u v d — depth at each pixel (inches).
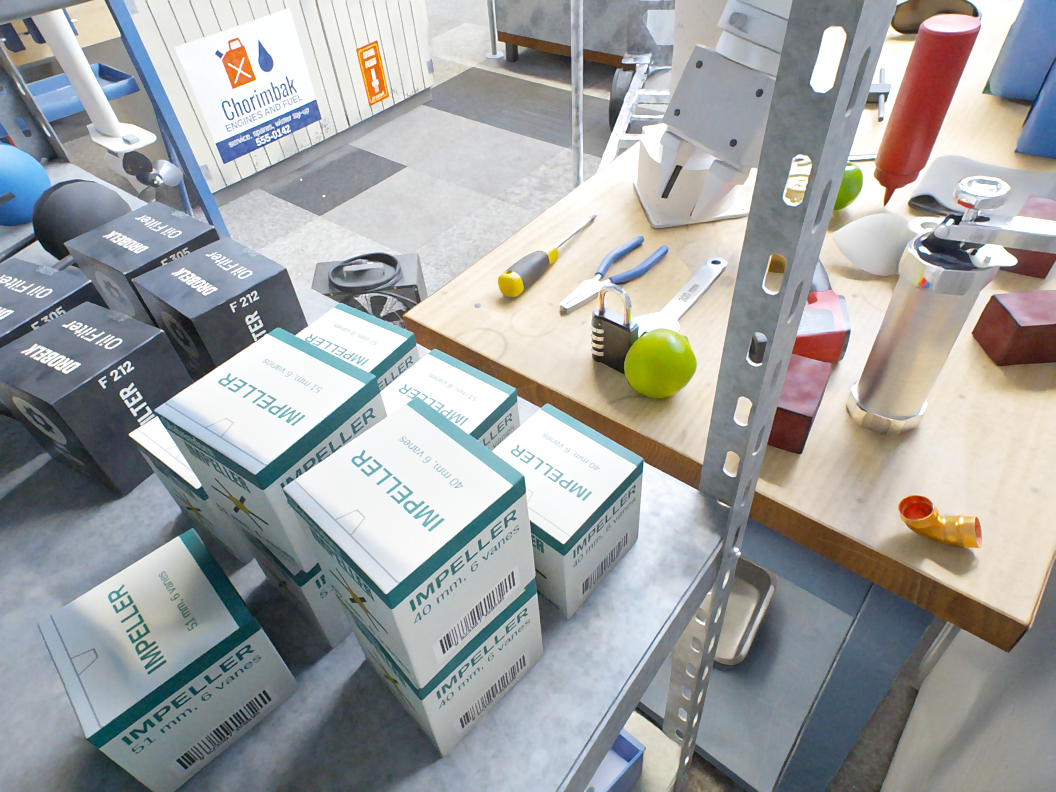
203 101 106.16
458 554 11.73
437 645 12.68
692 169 35.03
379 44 125.87
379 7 123.19
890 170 34.37
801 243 12.11
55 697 17.15
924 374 23.85
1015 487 23.97
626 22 129.73
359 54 123.41
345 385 14.18
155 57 99.34
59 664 14.07
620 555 18.24
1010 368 27.82
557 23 138.95
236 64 107.85
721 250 35.08
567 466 16.50
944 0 49.67
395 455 12.71
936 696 44.08
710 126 24.18
